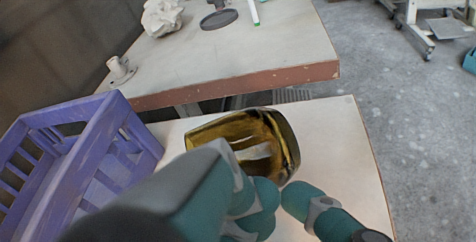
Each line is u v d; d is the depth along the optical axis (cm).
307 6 48.9
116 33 65.8
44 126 30.2
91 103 23.6
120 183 27.5
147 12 55.5
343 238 7.9
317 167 21.9
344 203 18.5
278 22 46.8
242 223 9.6
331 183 20.3
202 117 32.5
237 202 7.8
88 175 18.1
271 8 53.7
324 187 20.2
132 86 46.9
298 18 45.6
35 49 39.8
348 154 21.7
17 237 25.7
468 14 122.2
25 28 37.2
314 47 36.3
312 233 10.1
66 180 15.9
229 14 57.6
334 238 8.3
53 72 44.2
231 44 45.6
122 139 28.5
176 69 45.4
